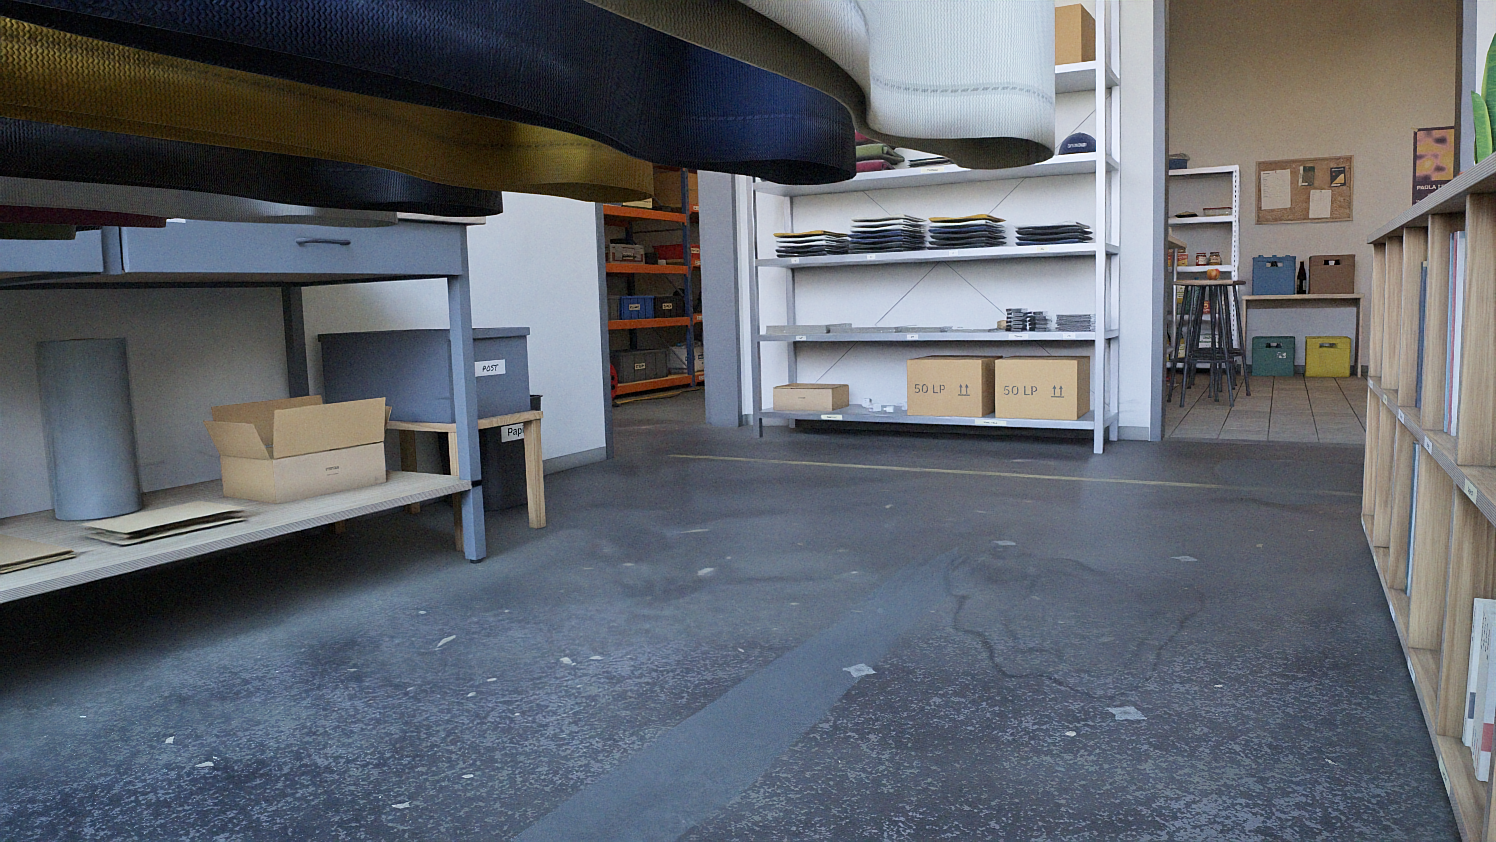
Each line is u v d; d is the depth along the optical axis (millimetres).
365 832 1216
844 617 2023
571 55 258
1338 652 1719
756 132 347
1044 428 4527
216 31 169
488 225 3549
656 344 8388
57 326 2277
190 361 2579
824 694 1624
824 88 233
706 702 1607
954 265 4648
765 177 386
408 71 205
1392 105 7125
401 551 2684
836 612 2058
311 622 2073
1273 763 1322
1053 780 1306
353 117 300
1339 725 1427
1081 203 4336
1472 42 3557
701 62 343
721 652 1839
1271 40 7462
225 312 2663
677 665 1778
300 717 1576
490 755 1430
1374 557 2104
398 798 1304
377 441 2472
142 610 2176
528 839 1194
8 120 291
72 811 1266
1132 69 4165
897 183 4535
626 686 1685
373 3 196
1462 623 1197
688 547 2649
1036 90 312
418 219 2269
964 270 4628
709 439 4766
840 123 364
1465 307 1159
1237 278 7787
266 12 176
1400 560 1830
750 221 4653
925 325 4752
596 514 3106
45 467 2264
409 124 335
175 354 2541
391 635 1979
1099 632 1879
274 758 1427
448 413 2639
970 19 305
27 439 2226
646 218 7202
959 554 2493
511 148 392
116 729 1531
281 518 2082
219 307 2647
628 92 305
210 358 2629
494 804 1285
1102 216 3891
